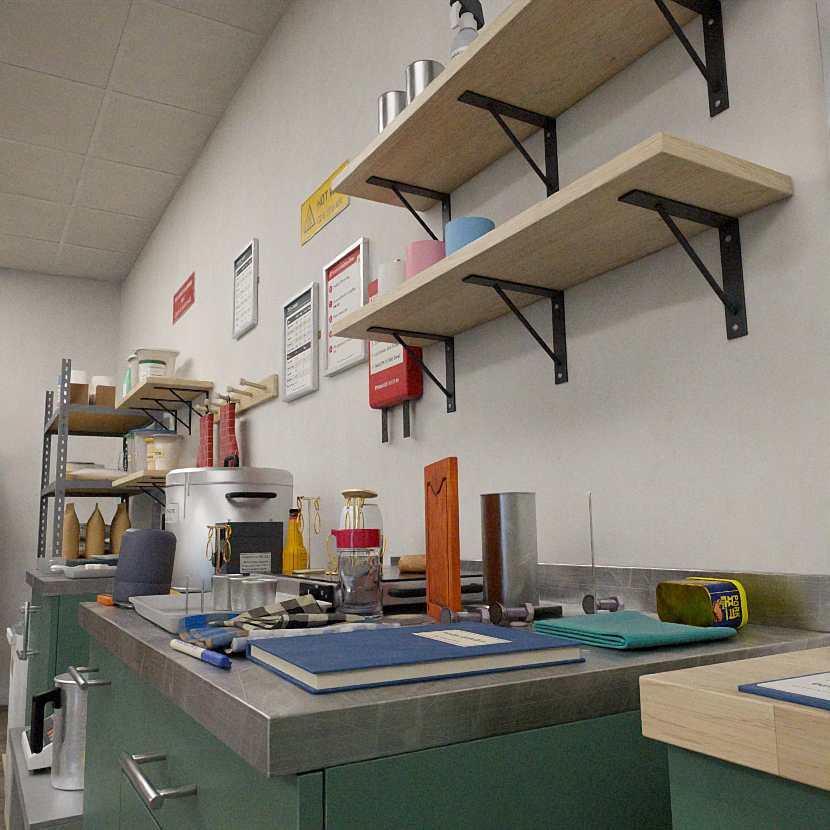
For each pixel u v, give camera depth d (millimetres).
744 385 934
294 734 492
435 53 1648
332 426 2013
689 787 481
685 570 973
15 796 1848
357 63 2007
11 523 4788
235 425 2771
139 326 4604
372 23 1939
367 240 1880
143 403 3400
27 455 4884
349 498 1293
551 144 1280
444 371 1542
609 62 1126
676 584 873
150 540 1232
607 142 1168
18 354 4935
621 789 623
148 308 4383
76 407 3525
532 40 1071
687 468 1002
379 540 1007
